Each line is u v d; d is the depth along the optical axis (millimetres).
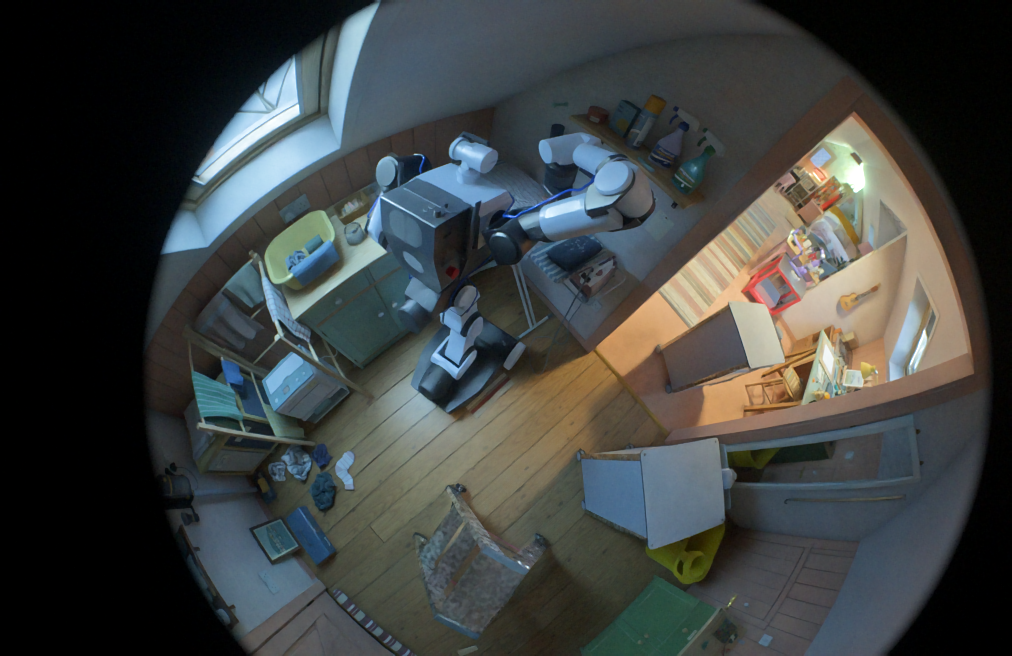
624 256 1297
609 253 1353
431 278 687
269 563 806
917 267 988
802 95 315
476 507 1641
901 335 1387
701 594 1708
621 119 728
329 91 346
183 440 546
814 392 1732
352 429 1516
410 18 141
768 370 2651
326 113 475
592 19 298
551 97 864
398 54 250
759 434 1308
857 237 4180
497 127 1186
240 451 905
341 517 1338
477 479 1690
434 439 1674
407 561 1403
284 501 1201
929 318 1001
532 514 1729
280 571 850
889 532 682
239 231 538
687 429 1990
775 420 1223
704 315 2638
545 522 1737
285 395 998
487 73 566
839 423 865
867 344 2174
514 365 1953
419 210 505
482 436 1771
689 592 1815
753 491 1644
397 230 551
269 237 719
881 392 680
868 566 704
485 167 547
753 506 1740
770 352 1543
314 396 1200
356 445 1505
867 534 908
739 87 431
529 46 426
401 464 1569
